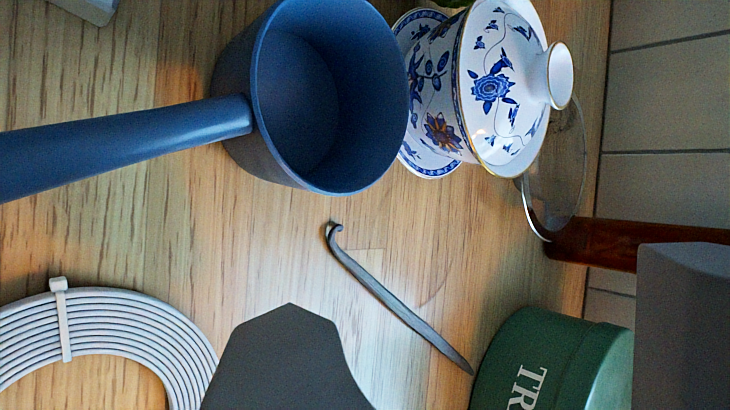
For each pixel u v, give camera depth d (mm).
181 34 138
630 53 370
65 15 117
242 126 115
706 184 324
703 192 325
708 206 323
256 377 63
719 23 319
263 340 77
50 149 84
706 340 66
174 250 143
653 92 355
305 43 166
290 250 173
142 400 140
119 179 130
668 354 78
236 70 122
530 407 244
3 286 113
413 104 170
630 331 269
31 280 117
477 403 270
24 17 111
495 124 153
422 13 185
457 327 258
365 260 201
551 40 309
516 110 153
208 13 143
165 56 135
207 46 144
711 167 322
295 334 76
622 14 375
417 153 199
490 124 152
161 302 136
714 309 63
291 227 172
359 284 200
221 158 151
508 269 294
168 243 141
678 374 74
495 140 157
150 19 131
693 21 333
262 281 166
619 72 377
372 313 208
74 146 87
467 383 272
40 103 115
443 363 252
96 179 126
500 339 283
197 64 142
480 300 273
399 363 225
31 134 83
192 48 141
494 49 146
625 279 368
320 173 165
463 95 149
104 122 92
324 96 174
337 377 56
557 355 253
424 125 170
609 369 244
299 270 177
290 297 175
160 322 137
